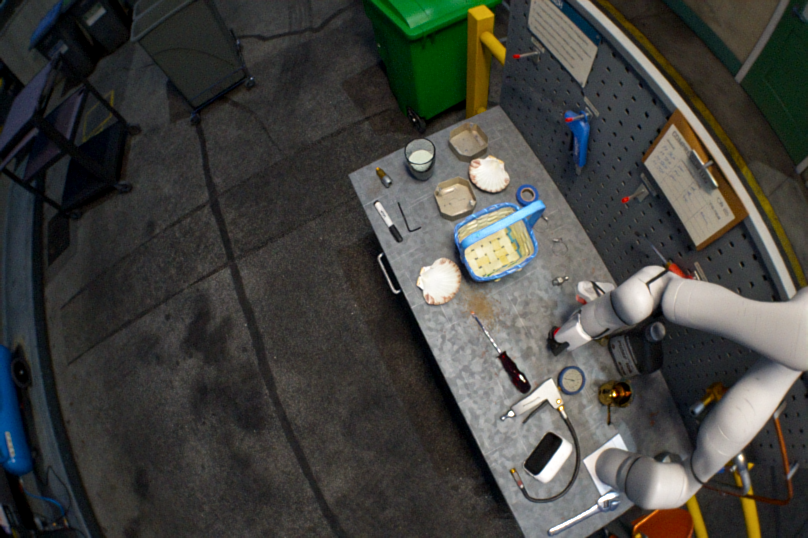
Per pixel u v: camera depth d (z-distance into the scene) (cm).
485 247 104.5
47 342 201.7
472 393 94.6
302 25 257.7
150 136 242.8
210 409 182.5
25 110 135.1
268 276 200.9
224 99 242.6
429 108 195.5
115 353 195.9
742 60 200.6
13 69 226.1
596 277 100.0
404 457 169.7
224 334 193.8
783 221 182.1
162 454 176.2
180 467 173.7
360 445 172.8
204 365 189.7
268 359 188.1
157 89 258.6
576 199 104.4
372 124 222.2
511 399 93.3
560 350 82.8
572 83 76.7
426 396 177.2
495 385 94.6
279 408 180.6
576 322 77.7
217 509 166.1
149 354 193.9
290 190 214.4
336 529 161.1
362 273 196.9
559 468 81.2
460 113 219.5
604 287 76.8
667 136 56.0
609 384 86.6
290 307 195.0
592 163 85.1
